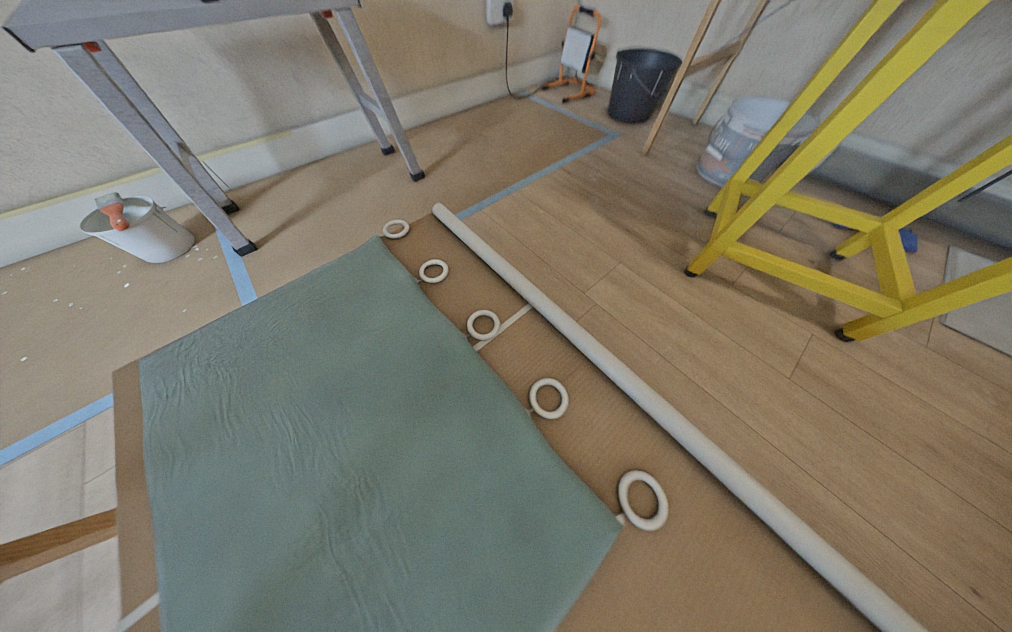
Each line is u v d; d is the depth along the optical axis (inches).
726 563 10.09
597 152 46.21
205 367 14.02
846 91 38.86
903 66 14.28
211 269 30.68
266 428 12.43
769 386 23.60
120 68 24.34
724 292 29.40
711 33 45.86
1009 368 24.69
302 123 40.48
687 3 46.07
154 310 27.53
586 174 42.34
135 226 27.66
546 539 10.27
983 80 31.41
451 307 16.48
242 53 32.58
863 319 24.56
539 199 38.60
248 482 11.26
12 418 21.66
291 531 10.39
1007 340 25.99
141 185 33.57
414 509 10.79
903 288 23.12
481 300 16.79
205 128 34.46
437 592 9.48
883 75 14.80
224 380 13.68
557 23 57.75
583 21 59.59
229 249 32.47
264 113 37.13
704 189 40.28
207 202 26.75
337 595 9.43
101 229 28.56
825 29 37.42
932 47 13.49
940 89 33.61
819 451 20.78
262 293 28.83
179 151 28.12
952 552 17.54
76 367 24.08
